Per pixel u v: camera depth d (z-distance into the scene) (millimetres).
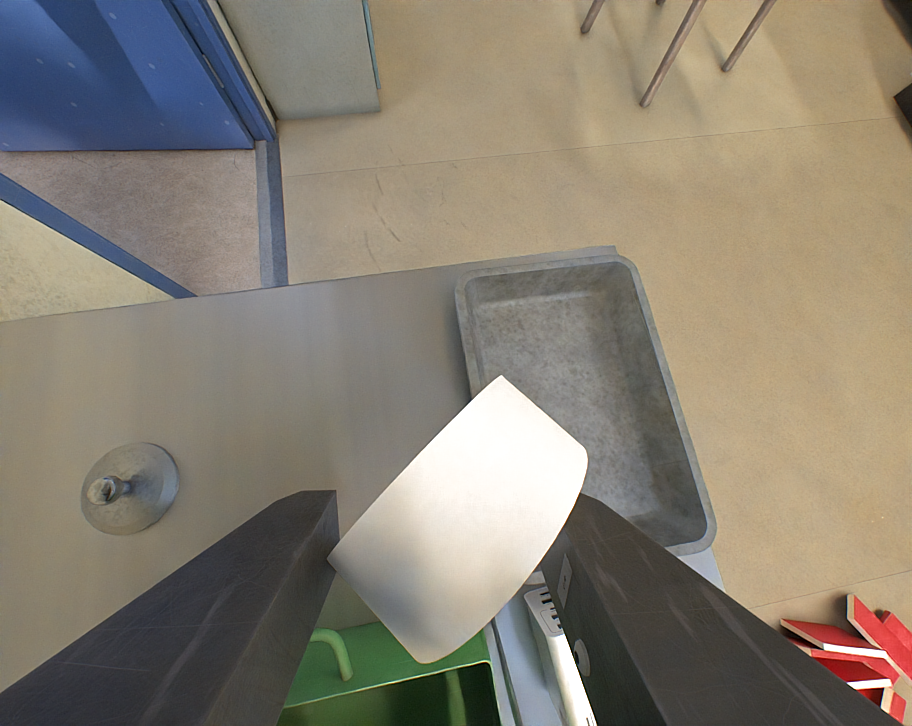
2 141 1193
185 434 258
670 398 248
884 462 1124
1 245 367
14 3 846
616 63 1498
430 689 226
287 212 1235
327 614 234
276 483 253
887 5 1687
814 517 1069
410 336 286
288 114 1317
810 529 1060
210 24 942
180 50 965
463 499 72
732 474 1088
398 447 264
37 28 896
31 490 243
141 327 276
